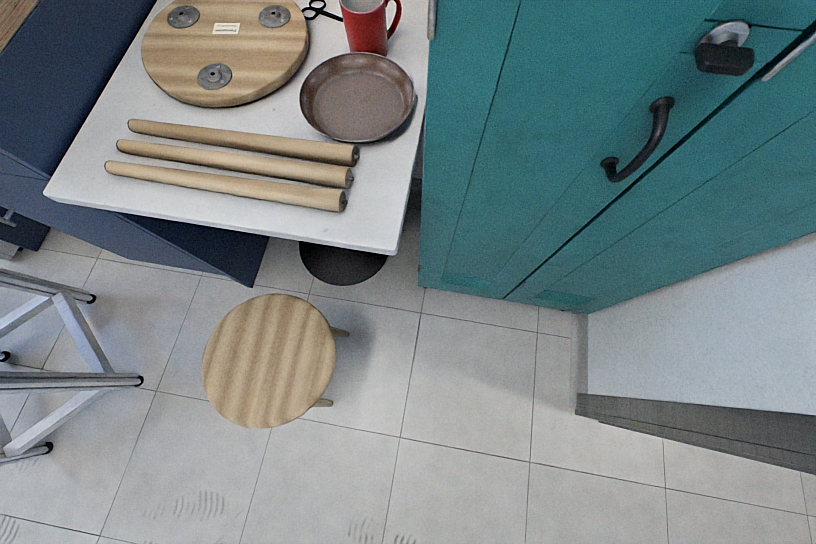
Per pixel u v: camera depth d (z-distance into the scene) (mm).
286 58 597
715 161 379
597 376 1024
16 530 1021
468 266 848
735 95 305
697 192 434
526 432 1103
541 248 673
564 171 440
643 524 1022
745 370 570
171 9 636
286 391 726
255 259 1246
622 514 1030
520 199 520
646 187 442
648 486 1054
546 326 1212
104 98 602
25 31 496
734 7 240
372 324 1216
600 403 978
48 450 1077
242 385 730
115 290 1259
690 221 498
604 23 264
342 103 590
